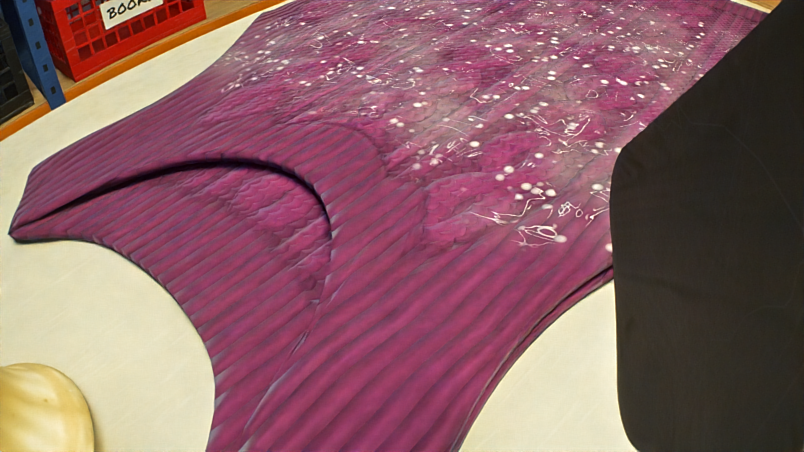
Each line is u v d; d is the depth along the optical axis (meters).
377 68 0.337
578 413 0.172
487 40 0.359
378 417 0.162
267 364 0.190
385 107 0.299
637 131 0.266
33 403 0.154
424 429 0.157
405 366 0.174
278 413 0.165
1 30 0.905
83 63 1.079
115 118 0.357
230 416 0.174
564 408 0.174
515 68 0.325
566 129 0.271
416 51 0.352
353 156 0.266
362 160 0.263
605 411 0.171
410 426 0.158
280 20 0.420
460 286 0.200
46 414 0.155
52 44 1.121
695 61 0.328
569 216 0.222
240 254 0.234
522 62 0.331
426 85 0.315
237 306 0.211
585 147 0.258
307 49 0.369
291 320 0.205
